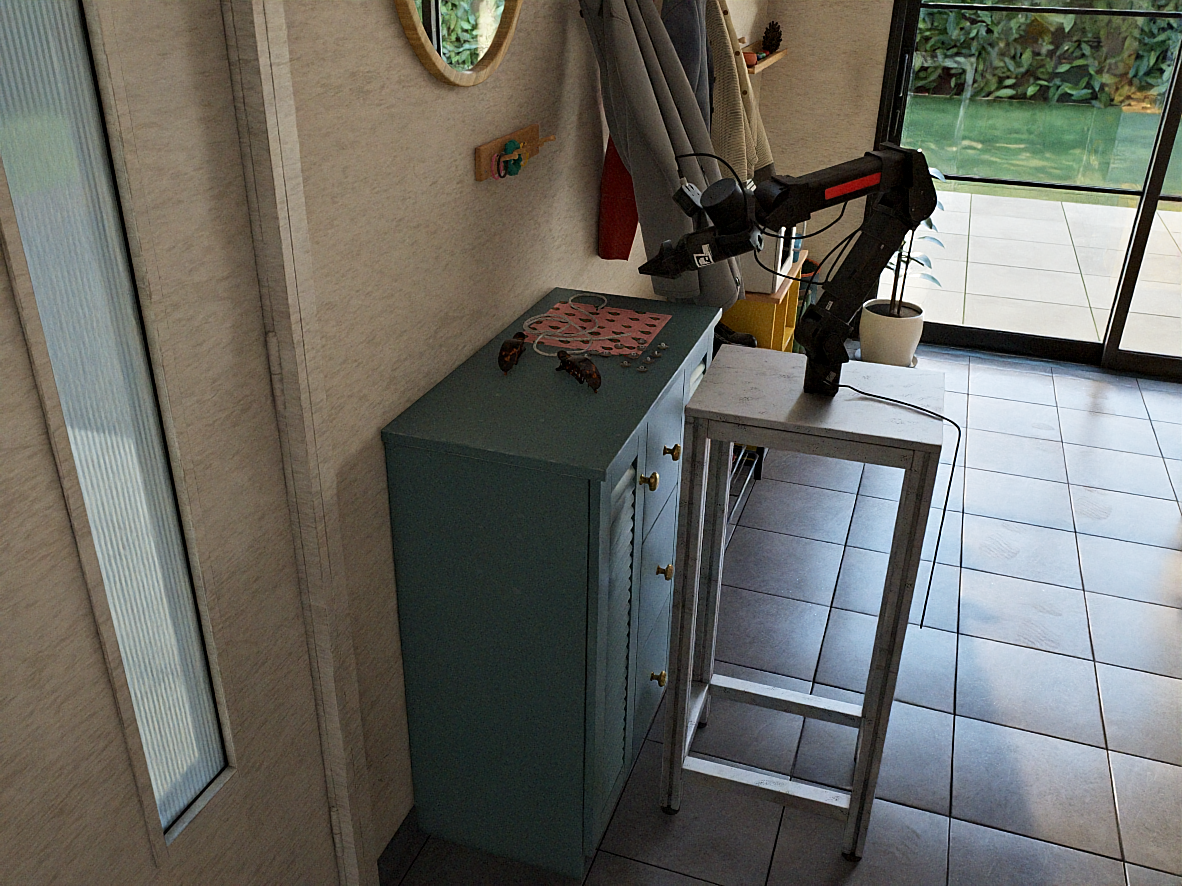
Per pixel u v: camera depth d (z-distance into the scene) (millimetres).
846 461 3577
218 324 1289
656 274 1652
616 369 1904
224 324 1300
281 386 1413
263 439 1420
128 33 1074
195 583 1350
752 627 2715
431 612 1810
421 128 1637
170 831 1385
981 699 2475
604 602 1718
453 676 1860
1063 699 2480
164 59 1129
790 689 2496
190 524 1299
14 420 1018
